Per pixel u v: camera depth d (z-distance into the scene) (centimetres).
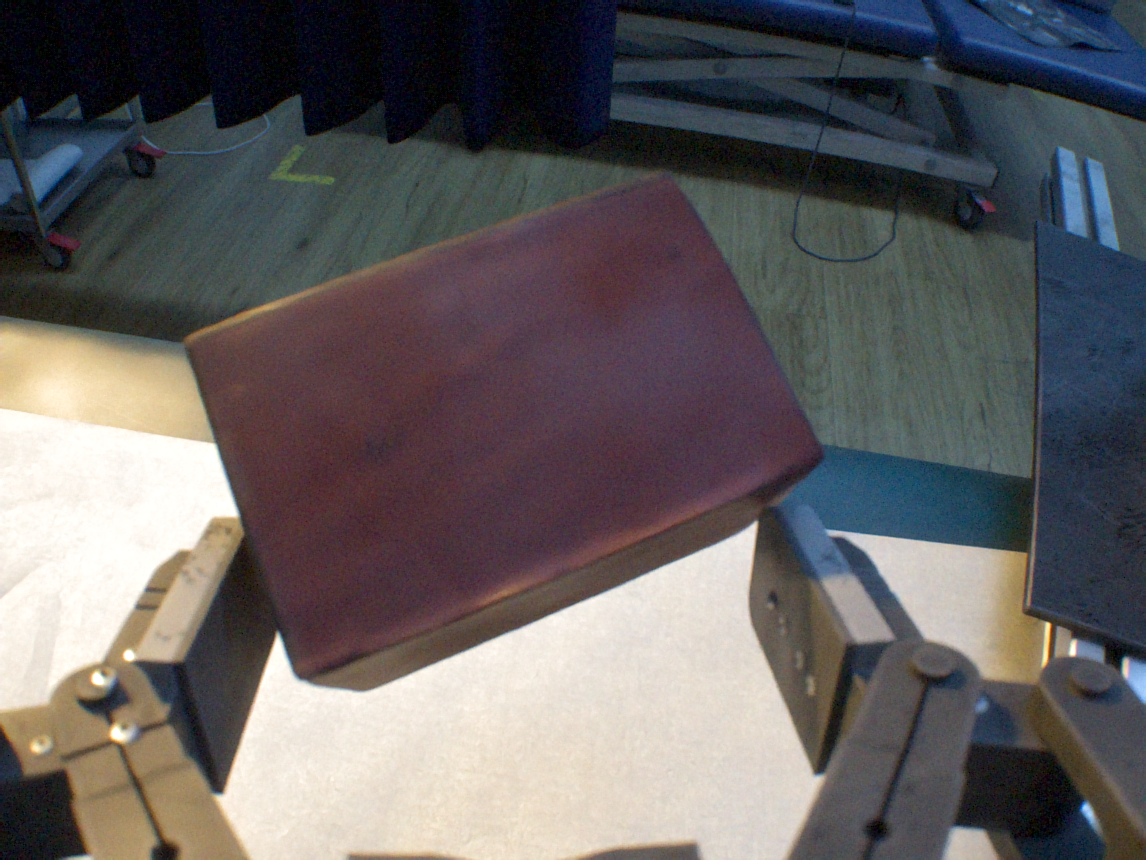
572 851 26.6
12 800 7.5
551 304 11.6
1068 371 38.1
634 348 11.5
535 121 205.9
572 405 11.2
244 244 165.0
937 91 214.1
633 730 29.8
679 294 11.8
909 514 38.0
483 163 190.5
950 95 206.3
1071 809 8.6
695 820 27.6
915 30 153.8
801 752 29.5
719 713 30.5
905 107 232.4
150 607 10.5
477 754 28.8
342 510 10.5
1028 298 172.7
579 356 11.4
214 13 99.8
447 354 11.2
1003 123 234.4
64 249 153.1
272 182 181.1
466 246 11.8
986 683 9.4
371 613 10.2
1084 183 54.8
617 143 200.9
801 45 167.2
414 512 10.6
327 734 28.7
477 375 11.2
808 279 169.2
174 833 6.0
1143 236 199.0
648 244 12.0
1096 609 28.9
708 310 11.8
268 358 11.0
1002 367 156.0
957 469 40.7
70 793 7.7
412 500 10.6
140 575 32.3
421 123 113.0
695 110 182.4
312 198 177.2
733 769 29.0
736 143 205.8
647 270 11.9
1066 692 8.5
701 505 10.9
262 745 28.1
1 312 147.4
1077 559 30.5
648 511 10.9
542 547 10.6
